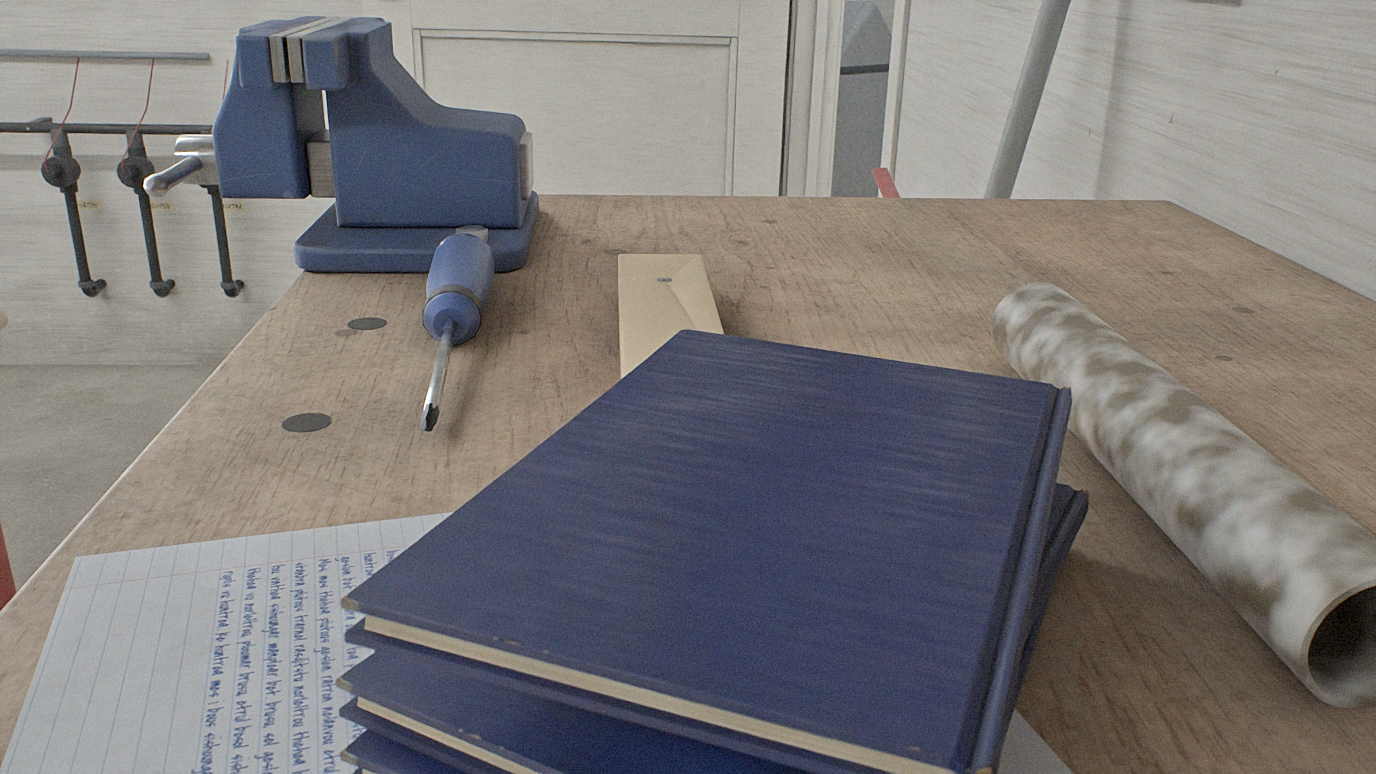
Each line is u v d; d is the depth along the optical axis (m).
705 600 0.235
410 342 0.532
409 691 0.254
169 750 0.267
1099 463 0.427
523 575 0.242
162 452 0.416
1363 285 0.653
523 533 0.259
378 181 0.658
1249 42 0.768
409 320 0.561
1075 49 1.055
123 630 0.311
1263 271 0.683
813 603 0.235
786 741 0.206
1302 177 0.710
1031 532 0.267
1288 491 0.320
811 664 0.215
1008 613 0.236
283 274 2.899
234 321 2.938
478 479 0.402
